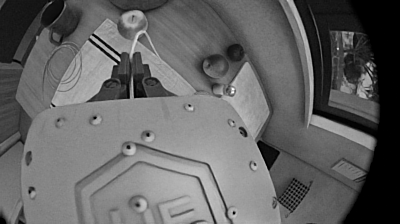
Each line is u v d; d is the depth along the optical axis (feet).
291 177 2.216
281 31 0.706
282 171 2.670
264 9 0.655
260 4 0.638
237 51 1.070
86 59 0.777
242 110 1.437
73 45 0.698
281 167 2.801
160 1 0.814
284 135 2.326
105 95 0.186
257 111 1.584
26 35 0.845
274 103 1.806
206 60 1.007
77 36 0.690
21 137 1.830
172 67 1.049
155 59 0.980
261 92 1.532
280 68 1.110
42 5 0.546
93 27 0.726
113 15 0.758
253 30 0.997
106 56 0.836
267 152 2.537
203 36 1.075
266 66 1.310
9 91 0.971
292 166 2.430
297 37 0.531
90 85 0.840
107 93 0.190
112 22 0.773
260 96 1.540
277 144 3.209
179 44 1.020
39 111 0.663
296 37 0.541
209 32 1.085
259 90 1.501
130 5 0.750
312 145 1.355
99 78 0.857
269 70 1.319
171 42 0.992
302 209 1.039
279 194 2.190
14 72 1.000
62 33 0.555
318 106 1.032
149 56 0.958
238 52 1.077
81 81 0.803
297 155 2.332
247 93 1.407
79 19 0.646
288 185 2.126
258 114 1.613
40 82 0.623
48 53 0.601
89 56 0.781
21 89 0.504
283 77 1.173
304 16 0.446
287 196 1.781
